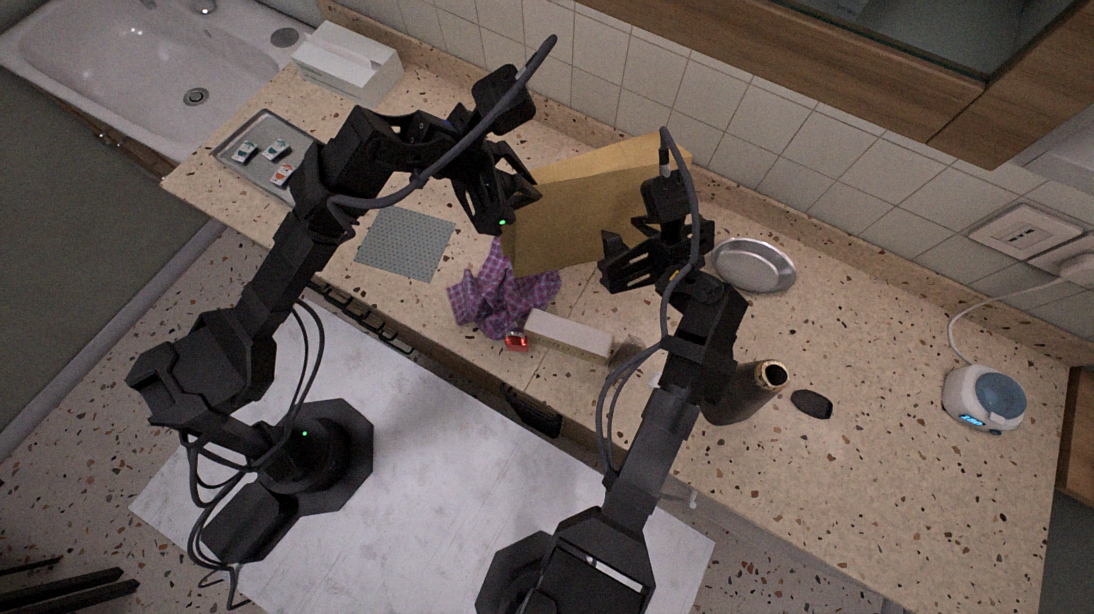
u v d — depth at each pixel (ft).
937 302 2.690
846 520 2.277
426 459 2.676
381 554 2.492
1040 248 2.074
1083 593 3.149
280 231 1.338
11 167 3.874
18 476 4.827
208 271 5.740
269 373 1.467
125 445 4.971
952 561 2.225
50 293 4.559
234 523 2.368
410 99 3.165
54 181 4.175
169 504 2.548
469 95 3.195
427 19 2.844
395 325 3.694
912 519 2.288
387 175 1.280
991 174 1.932
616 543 1.293
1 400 4.614
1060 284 2.215
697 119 2.459
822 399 2.459
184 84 3.895
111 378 5.225
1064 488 2.378
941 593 2.174
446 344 2.540
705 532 4.840
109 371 5.253
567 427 3.806
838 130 2.108
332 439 2.476
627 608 1.262
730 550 4.786
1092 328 2.339
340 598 2.413
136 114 3.743
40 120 3.899
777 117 2.208
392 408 2.776
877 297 2.728
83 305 4.882
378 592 2.428
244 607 4.470
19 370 4.632
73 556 4.580
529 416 3.411
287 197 2.835
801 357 2.577
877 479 2.352
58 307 4.680
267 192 2.821
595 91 2.655
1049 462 2.410
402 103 3.150
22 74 3.303
